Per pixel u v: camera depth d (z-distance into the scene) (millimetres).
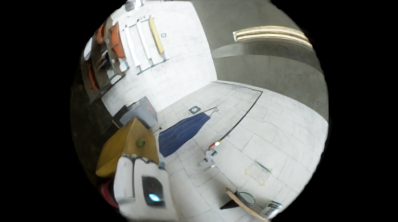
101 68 386
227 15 593
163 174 75
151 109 1207
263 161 367
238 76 1560
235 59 1331
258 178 284
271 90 1006
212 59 1878
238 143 597
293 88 544
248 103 976
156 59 1184
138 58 878
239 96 1189
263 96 976
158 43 923
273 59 649
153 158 579
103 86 484
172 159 647
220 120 905
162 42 1056
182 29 1081
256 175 311
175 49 1286
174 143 710
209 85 2041
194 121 916
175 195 334
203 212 190
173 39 1136
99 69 355
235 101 1113
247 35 652
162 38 1002
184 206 246
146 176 50
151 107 1278
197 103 1409
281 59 514
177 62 1460
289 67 454
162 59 1253
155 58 1162
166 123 1191
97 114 511
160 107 1674
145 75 1203
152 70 1244
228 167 459
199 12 834
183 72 1644
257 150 465
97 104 545
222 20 768
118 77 844
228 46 1215
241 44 956
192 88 1953
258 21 334
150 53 956
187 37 1255
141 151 477
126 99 1125
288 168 175
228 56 1413
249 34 611
